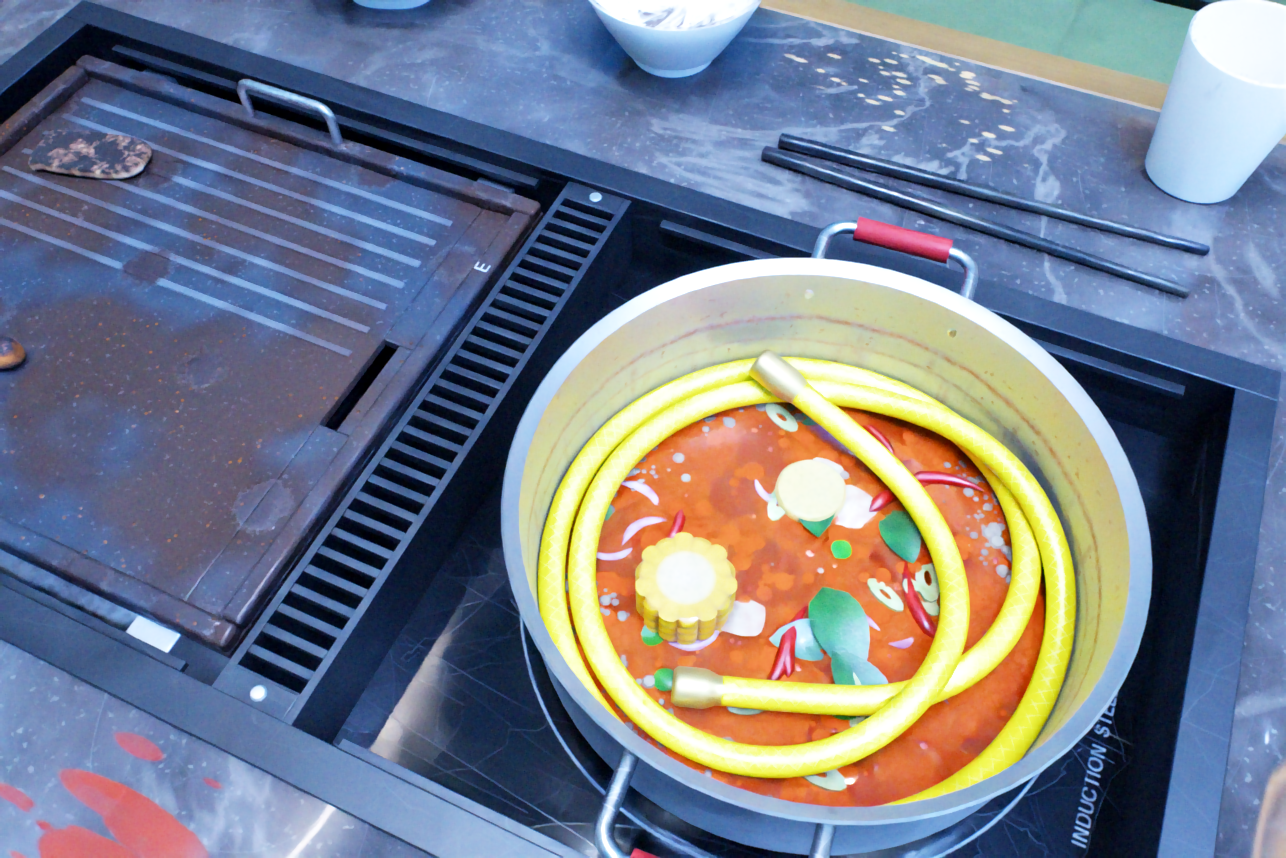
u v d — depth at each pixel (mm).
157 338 560
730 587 472
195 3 703
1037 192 601
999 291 555
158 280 582
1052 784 462
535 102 646
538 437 469
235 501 504
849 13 696
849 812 369
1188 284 561
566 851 407
